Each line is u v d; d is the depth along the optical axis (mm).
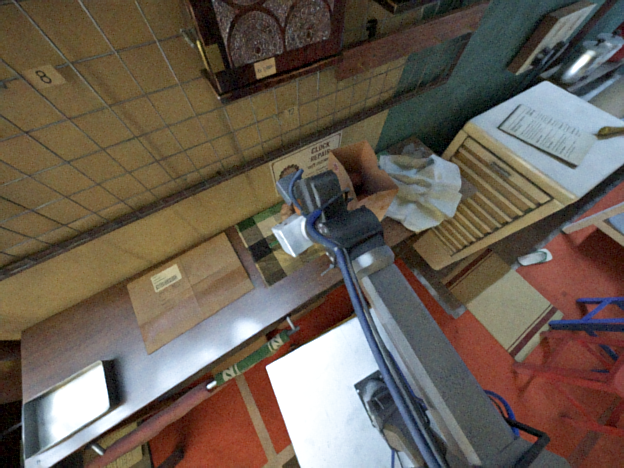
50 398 478
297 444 480
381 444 480
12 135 259
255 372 1212
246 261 620
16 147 281
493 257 1513
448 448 172
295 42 276
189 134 387
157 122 345
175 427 1106
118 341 529
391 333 191
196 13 210
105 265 521
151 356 515
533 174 711
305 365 546
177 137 379
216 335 535
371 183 519
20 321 515
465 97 843
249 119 426
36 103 261
